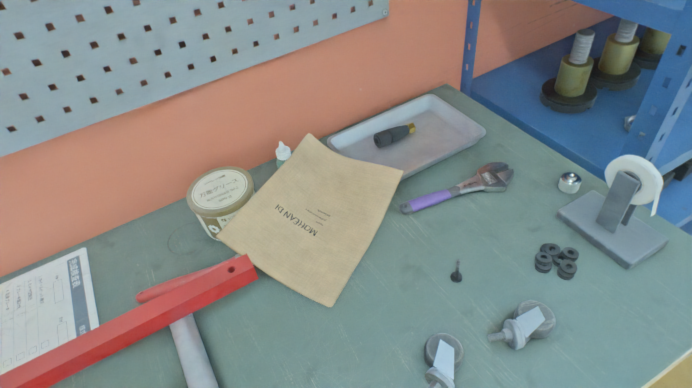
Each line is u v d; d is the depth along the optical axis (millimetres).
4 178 691
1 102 615
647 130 716
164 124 767
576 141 889
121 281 745
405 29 904
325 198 802
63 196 754
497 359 582
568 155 884
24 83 616
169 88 718
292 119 895
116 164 767
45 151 697
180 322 636
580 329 598
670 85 657
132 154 770
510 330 581
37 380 574
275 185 778
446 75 1040
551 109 967
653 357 562
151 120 752
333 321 647
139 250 790
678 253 662
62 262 786
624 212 643
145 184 816
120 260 778
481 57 1064
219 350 636
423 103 977
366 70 915
